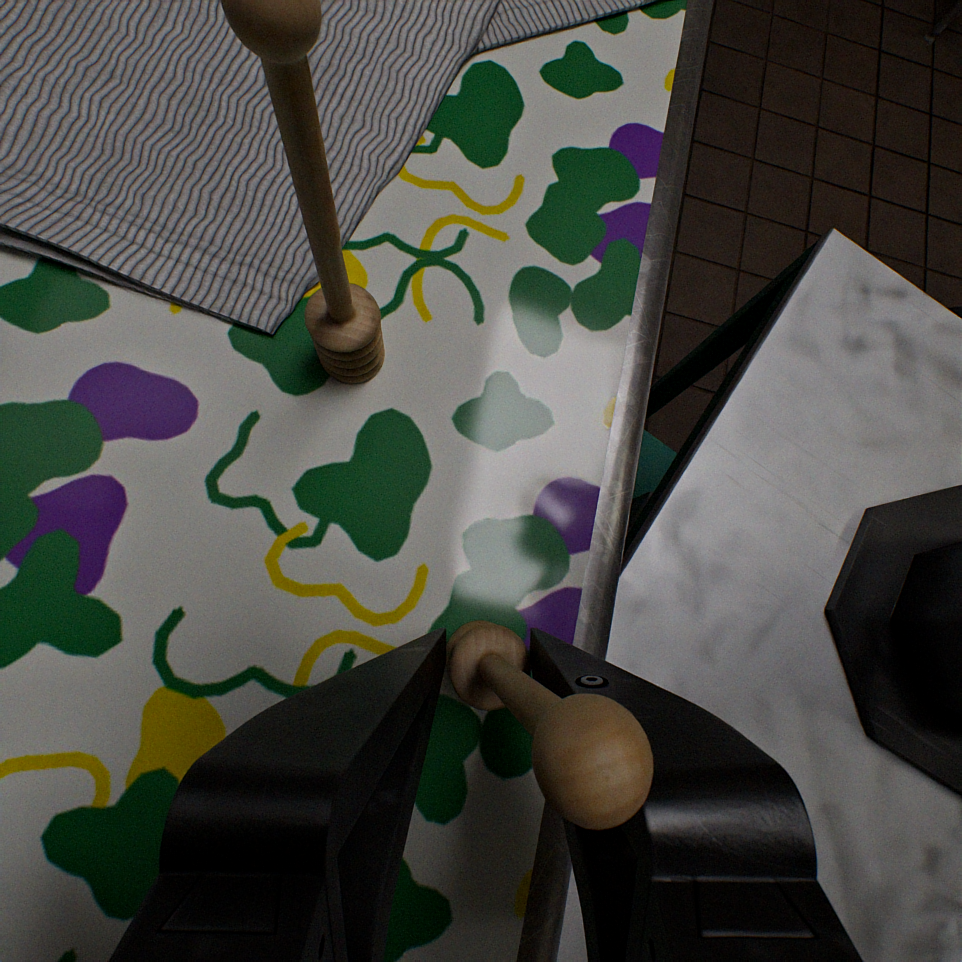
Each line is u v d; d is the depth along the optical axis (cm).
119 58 17.6
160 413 15.9
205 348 16.5
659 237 19.8
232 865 6.2
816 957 5.4
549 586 16.4
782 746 35.4
